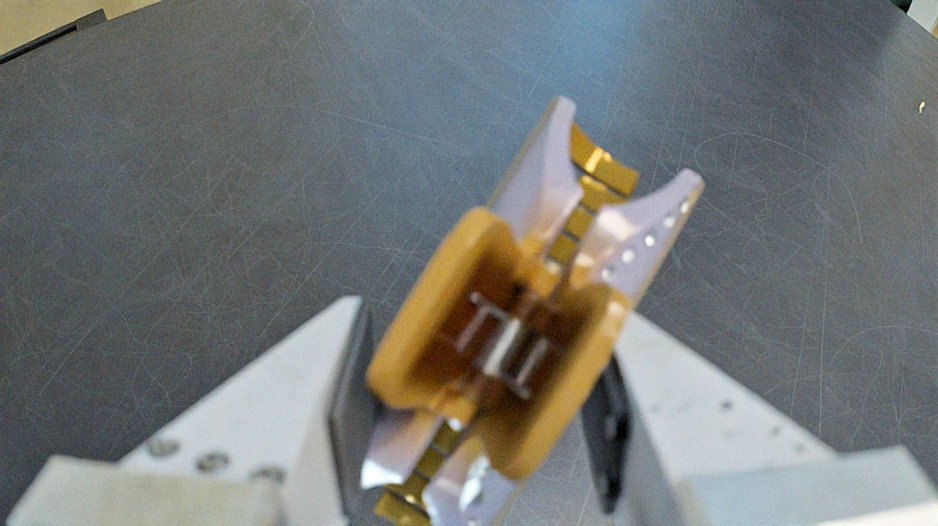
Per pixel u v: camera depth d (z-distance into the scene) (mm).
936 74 629
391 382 89
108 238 416
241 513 54
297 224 433
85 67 530
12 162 455
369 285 408
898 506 52
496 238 94
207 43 552
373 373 89
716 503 55
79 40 557
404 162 472
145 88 512
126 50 546
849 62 612
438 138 489
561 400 86
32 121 485
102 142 471
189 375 362
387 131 491
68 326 372
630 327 100
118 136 476
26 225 418
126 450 329
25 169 451
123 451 329
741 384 381
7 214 423
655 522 69
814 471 58
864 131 542
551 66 552
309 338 97
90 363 359
